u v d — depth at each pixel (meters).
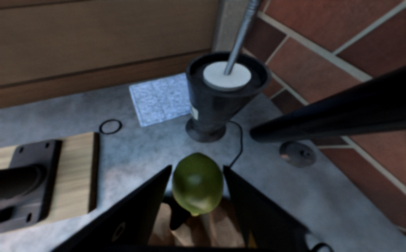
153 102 0.230
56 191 0.152
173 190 0.079
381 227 0.146
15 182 0.128
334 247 0.137
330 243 0.139
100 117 0.218
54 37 0.174
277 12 0.183
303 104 0.211
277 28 0.193
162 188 0.070
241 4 0.189
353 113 0.069
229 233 0.107
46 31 0.165
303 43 0.171
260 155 0.187
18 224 0.129
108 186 0.165
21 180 0.133
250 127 0.210
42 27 0.160
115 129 0.207
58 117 0.217
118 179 0.170
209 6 0.194
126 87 0.253
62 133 0.203
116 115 0.220
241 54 0.065
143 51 0.236
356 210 0.154
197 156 0.094
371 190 0.177
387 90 0.056
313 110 0.093
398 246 0.138
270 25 0.201
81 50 0.202
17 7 0.138
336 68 0.151
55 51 0.192
